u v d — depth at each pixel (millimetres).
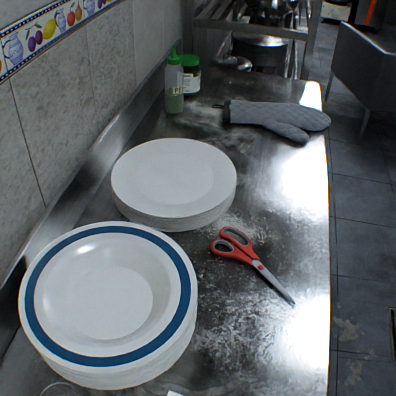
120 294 572
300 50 4004
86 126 793
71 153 750
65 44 633
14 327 574
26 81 546
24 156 586
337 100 3138
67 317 531
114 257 609
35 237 615
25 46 519
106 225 629
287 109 1098
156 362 473
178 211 737
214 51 2223
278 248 748
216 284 680
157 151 884
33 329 478
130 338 490
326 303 655
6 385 508
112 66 860
